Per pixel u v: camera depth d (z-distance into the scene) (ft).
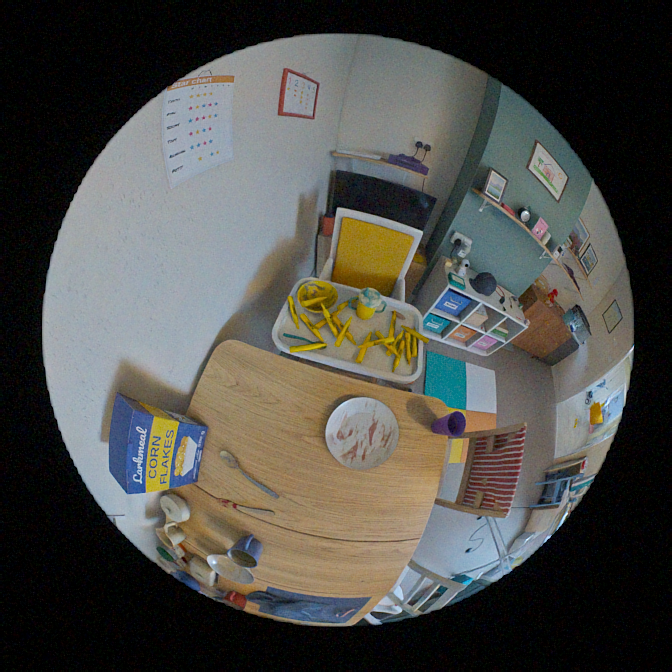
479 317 3.776
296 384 1.641
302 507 1.059
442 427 1.324
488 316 4.009
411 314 2.176
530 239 2.345
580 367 2.908
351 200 3.793
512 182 1.632
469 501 1.324
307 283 2.001
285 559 0.673
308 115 1.383
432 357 4.701
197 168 0.706
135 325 0.727
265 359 1.721
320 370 1.739
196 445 1.067
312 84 0.829
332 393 1.640
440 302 3.909
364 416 1.539
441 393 4.189
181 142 0.405
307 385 1.650
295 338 1.799
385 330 2.010
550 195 1.131
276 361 1.727
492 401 4.140
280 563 0.625
